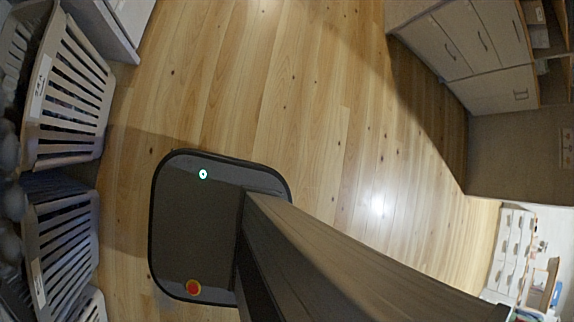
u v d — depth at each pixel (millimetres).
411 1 880
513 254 1752
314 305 156
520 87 775
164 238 496
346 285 131
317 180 935
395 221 1131
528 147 900
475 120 1482
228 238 563
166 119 704
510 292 1600
